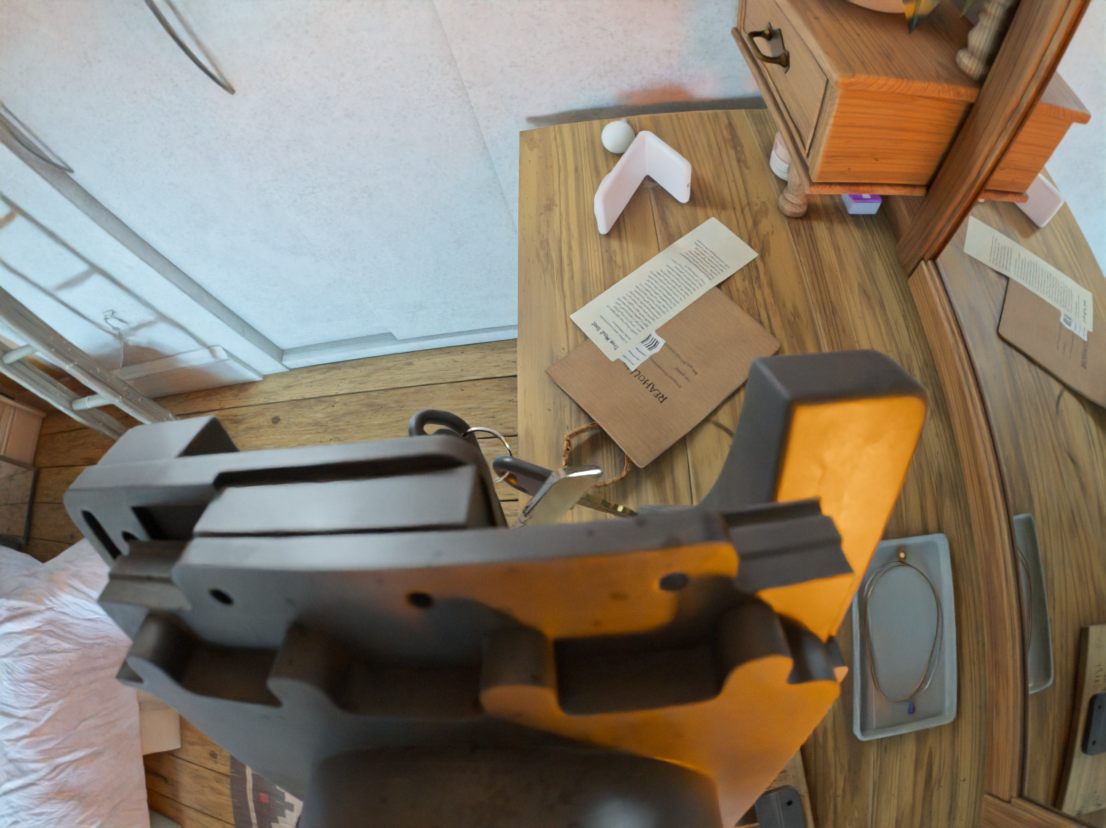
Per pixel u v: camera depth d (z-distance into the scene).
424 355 1.453
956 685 0.367
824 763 0.373
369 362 1.481
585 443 0.520
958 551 0.411
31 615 0.767
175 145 0.713
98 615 0.942
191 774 1.130
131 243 0.896
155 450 0.056
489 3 0.535
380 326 1.403
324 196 0.871
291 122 0.696
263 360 1.451
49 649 0.788
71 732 0.767
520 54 0.615
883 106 0.307
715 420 0.504
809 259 0.546
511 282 1.183
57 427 1.733
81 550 0.944
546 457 0.522
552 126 0.689
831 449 0.054
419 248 1.046
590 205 0.623
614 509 0.160
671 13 0.547
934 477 0.440
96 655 0.929
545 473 0.161
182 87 0.580
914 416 0.051
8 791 0.568
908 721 0.368
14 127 0.539
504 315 1.323
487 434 1.337
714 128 0.639
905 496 0.441
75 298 1.023
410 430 0.159
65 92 0.527
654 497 0.490
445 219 0.965
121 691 0.973
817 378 0.053
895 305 0.508
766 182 0.593
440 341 1.417
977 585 0.395
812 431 0.052
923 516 0.431
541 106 0.706
